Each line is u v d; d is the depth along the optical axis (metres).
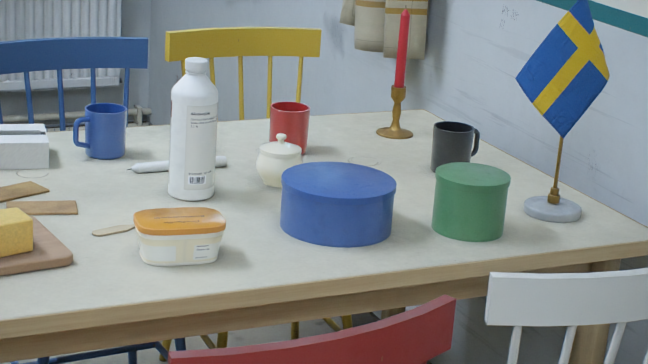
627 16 2.446
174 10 4.742
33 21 4.693
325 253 2.057
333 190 2.090
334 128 2.757
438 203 2.173
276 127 2.530
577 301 1.747
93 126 2.418
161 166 2.387
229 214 2.199
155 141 2.575
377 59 3.357
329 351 1.500
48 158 2.361
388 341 1.553
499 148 2.873
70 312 1.783
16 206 2.150
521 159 2.798
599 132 2.548
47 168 2.366
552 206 2.301
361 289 1.988
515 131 2.811
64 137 2.558
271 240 2.095
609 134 2.521
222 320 1.976
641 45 2.416
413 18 2.999
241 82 3.180
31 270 1.903
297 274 1.966
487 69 2.893
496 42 2.852
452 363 3.126
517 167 2.578
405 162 2.557
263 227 2.150
